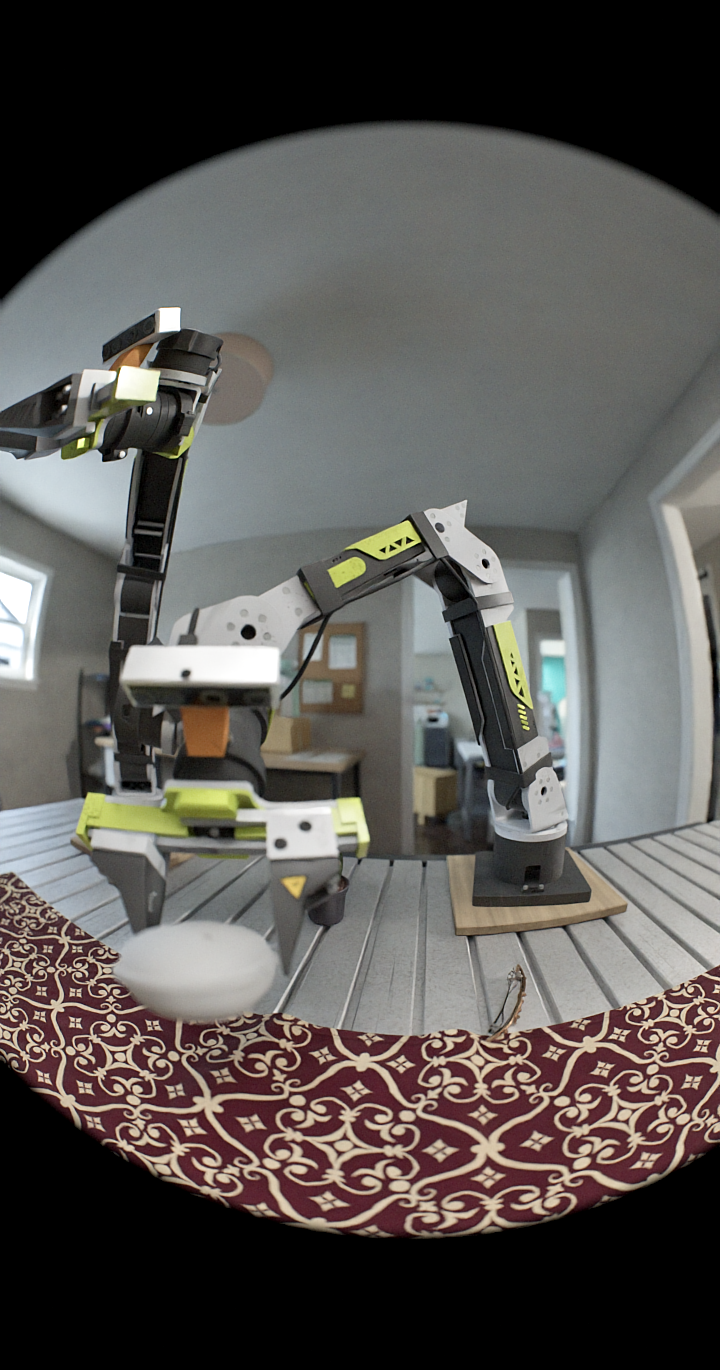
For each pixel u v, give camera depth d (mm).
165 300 425
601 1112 54
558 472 1618
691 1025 95
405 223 340
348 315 725
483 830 3097
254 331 720
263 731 259
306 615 258
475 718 400
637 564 1545
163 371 152
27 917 132
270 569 2342
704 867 338
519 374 988
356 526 2332
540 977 220
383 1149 52
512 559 2254
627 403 999
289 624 251
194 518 1970
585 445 1354
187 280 382
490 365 962
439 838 2922
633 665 1662
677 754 1244
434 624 5153
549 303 610
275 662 175
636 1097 55
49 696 1651
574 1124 52
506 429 1339
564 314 642
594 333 689
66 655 1836
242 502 1889
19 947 87
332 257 461
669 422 986
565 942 262
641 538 1468
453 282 584
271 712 267
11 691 1264
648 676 1515
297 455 1521
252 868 438
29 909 145
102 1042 62
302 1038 144
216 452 1377
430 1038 153
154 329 109
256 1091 83
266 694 170
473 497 1959
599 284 459
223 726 177
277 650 180
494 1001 193
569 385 993
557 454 1467
